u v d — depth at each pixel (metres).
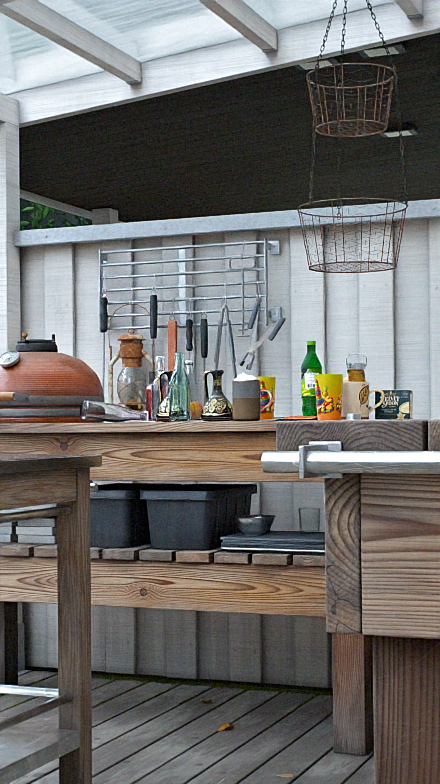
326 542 1.005
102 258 4.502
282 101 5.706
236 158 6.730
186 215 8.191
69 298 4.590
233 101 5.643
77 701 2.777
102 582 3.729
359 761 3.358
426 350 4.118
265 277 4.247
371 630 0.990
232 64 4.369
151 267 4.493
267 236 4.331
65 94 4.613
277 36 4.309
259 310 4.263
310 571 3.489
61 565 2.798
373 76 5.431
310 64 5.103
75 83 4.598
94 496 3.749
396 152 6.886
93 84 4.571
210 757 3.411
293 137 6.376
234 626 4.329
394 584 0.984
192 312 4.353
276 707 3.997
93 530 3.775
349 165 7.112
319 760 3.372
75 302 4.605
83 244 4.597
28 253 4.683
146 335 4.496
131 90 4.513
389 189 7.873
